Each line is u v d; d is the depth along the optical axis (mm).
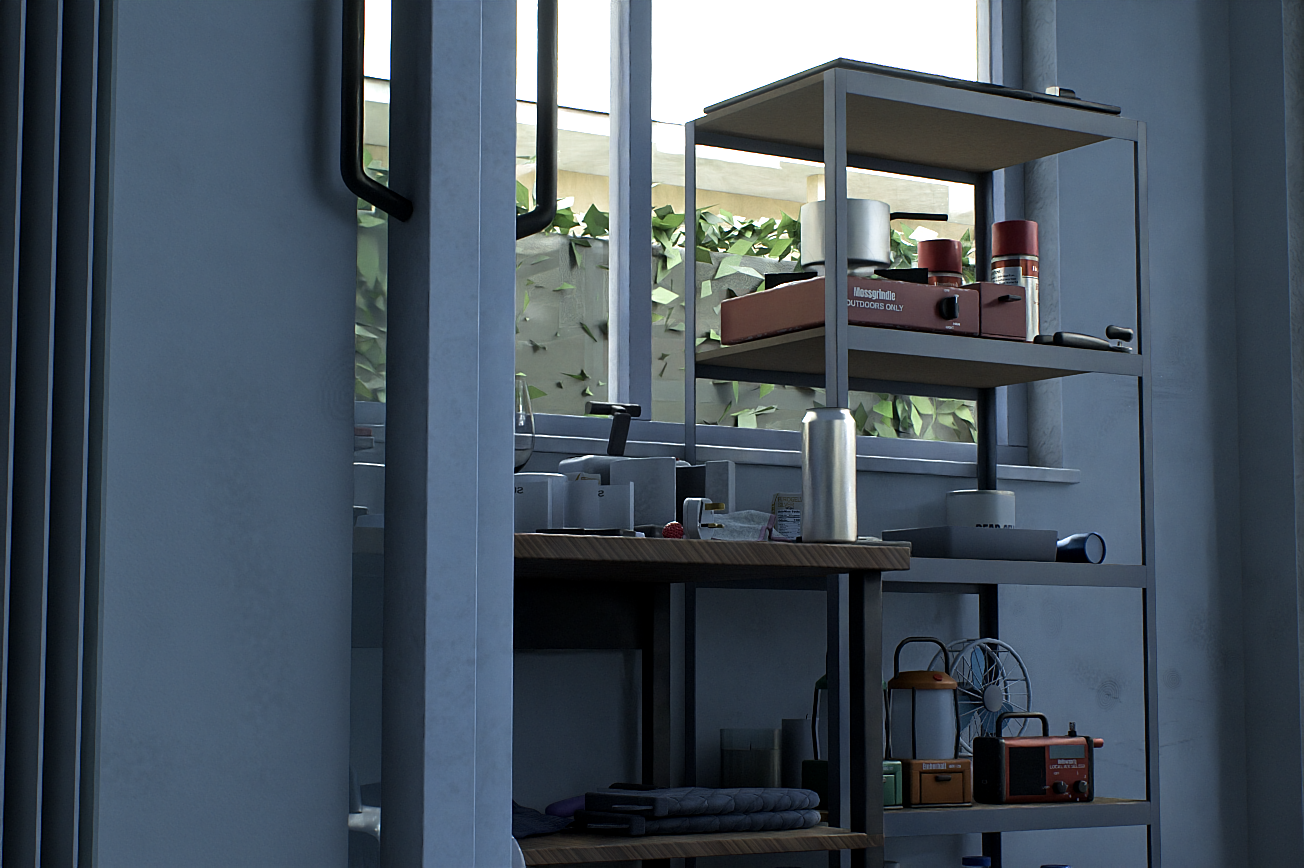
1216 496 3839
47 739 1244
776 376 3340
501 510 1357
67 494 1237
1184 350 3826
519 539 2453
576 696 3144
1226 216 3905
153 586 1254
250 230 1301
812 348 3104
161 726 1250
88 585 1252
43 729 1251
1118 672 3688
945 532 3060
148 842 1241
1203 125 3893
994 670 3500
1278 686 3775
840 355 2955
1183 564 3785
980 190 3580
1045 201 3727
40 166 1242
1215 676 3804
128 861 1234
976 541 3080
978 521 3399
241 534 1284
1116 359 3216
